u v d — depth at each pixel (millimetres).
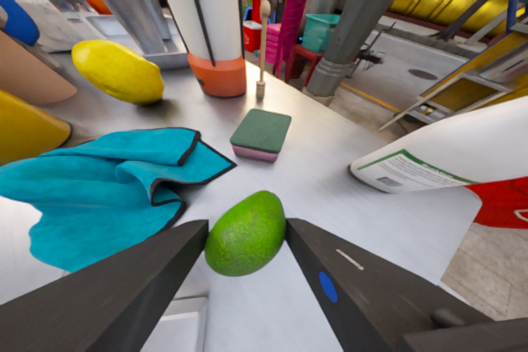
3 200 109
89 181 93
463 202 157
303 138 186
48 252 73
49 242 76
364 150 186
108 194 93
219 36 144
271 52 1388
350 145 188
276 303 94
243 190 136
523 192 650
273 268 104
